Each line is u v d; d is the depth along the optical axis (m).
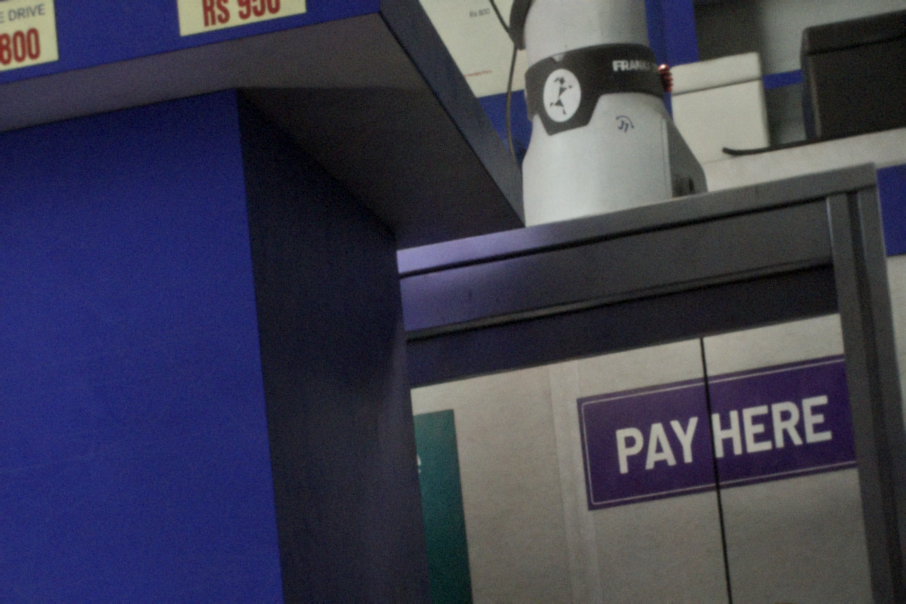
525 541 2.669
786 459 2.634
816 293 2.131
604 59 1.927
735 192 1.719
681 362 2.659
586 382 2.672
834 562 2.620
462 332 2.196
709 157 2.721
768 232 1.714
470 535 2.678
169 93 1.114
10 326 1.129
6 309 1.130
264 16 1.029
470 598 2.672
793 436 2.635
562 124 1.932
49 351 1.126
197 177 1.122
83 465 1.120
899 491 1.682
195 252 1.119
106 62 1.039
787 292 2.137
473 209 1.594
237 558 1.106
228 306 1.115
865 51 2.705
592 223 1.739
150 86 1.094
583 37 1.933
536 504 2.670
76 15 1.042
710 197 1.722
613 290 1.734
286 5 1.028
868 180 1.700
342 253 1.391
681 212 1.726
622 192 1.914
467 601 2.673
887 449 1.687
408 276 1.783
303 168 1.287
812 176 1.708
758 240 1.715
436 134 1.315
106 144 1.129
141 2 1.038
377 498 1.421
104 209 1.127
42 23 1.043
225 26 1.031
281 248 1.194
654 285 1.729
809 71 2.715
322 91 1.162
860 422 1.690
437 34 1.247
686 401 2.655
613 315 2.167
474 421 2.687
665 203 1.729
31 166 1.134
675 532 2.646
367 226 1.506
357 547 1.327
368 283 1.483
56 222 1.130
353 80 1.148
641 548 2.650
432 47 1.216
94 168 1.129
